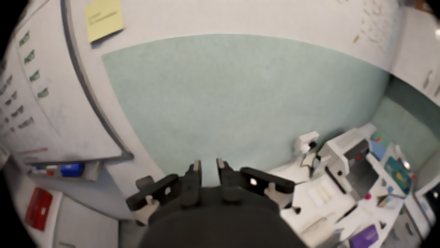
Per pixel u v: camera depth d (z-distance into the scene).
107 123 0.220
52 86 0.114
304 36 0.234
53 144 0.176
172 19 0.160
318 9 0.191
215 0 0.157
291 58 0.259
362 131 0.811
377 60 0.363
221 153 0.406
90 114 0.193
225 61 0.230
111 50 0.152
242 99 0.296
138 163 0.343
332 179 0.522
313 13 0.197
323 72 0.311
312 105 0.389
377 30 0.244
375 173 0.436
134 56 0.172
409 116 0.456
